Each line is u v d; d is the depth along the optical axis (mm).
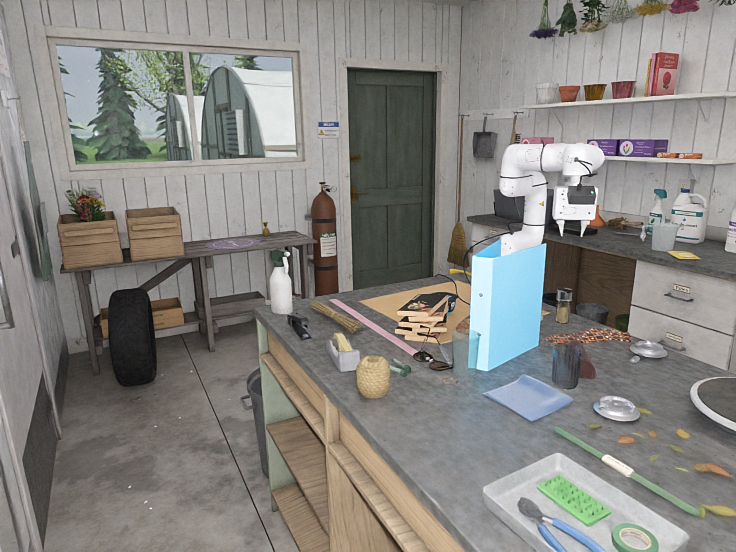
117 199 3627
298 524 1915
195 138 3819
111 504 2189
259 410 2214
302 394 1627
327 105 4186
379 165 4657
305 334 1630
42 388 2430
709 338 2409
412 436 1088
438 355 1479
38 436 2161
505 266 1335
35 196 2694
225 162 3961
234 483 2308
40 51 3225
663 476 951
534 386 1270
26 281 2424
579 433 1090
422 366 1411
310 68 4051
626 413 1128
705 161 2679
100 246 3194
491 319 1340
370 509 1494
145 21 3467
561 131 3774
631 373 1352
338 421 1361
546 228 3343
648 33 3096
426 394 1261
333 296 2026
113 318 2941
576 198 1354
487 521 849
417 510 1025
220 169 3901
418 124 4748
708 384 1194
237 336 3983
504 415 1163
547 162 1472
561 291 1673
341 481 1419
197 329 4106
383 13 4227
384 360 1252
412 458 1015
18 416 1864
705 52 2827
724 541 800
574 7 3529
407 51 4407
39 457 2115
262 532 2022
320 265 4241
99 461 2479
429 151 4857
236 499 2207
